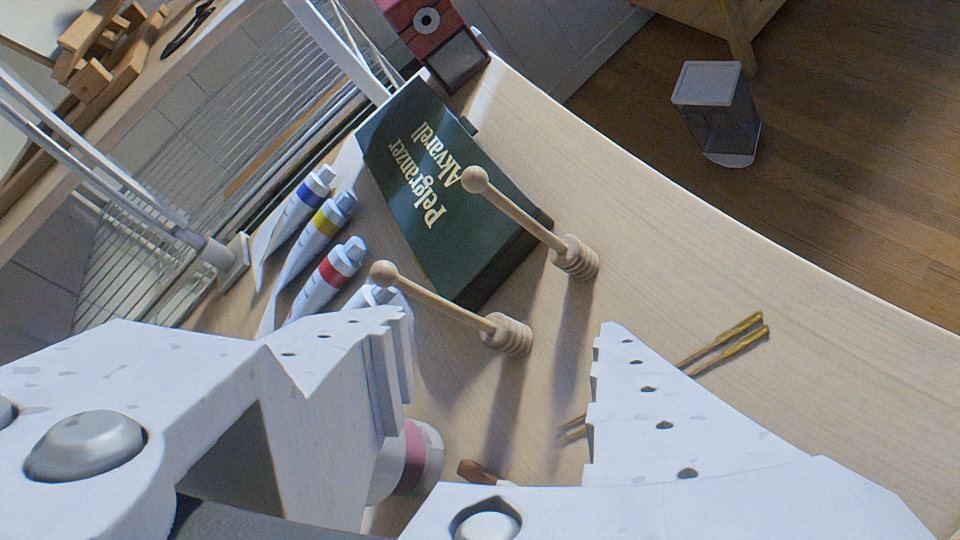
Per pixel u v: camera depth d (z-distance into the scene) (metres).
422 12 0.350
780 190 1.056
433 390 0.195
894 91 1.202
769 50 1.400
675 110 1.294
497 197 0.194
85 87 0.209
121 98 0.233
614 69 1.462
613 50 1.514
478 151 0.303
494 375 0.203
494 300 0.240
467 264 0.236
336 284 0.239
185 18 0.334
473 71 0.403
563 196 0.293
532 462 0.167
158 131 0.507
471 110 0.371
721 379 0.196
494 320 0.206
